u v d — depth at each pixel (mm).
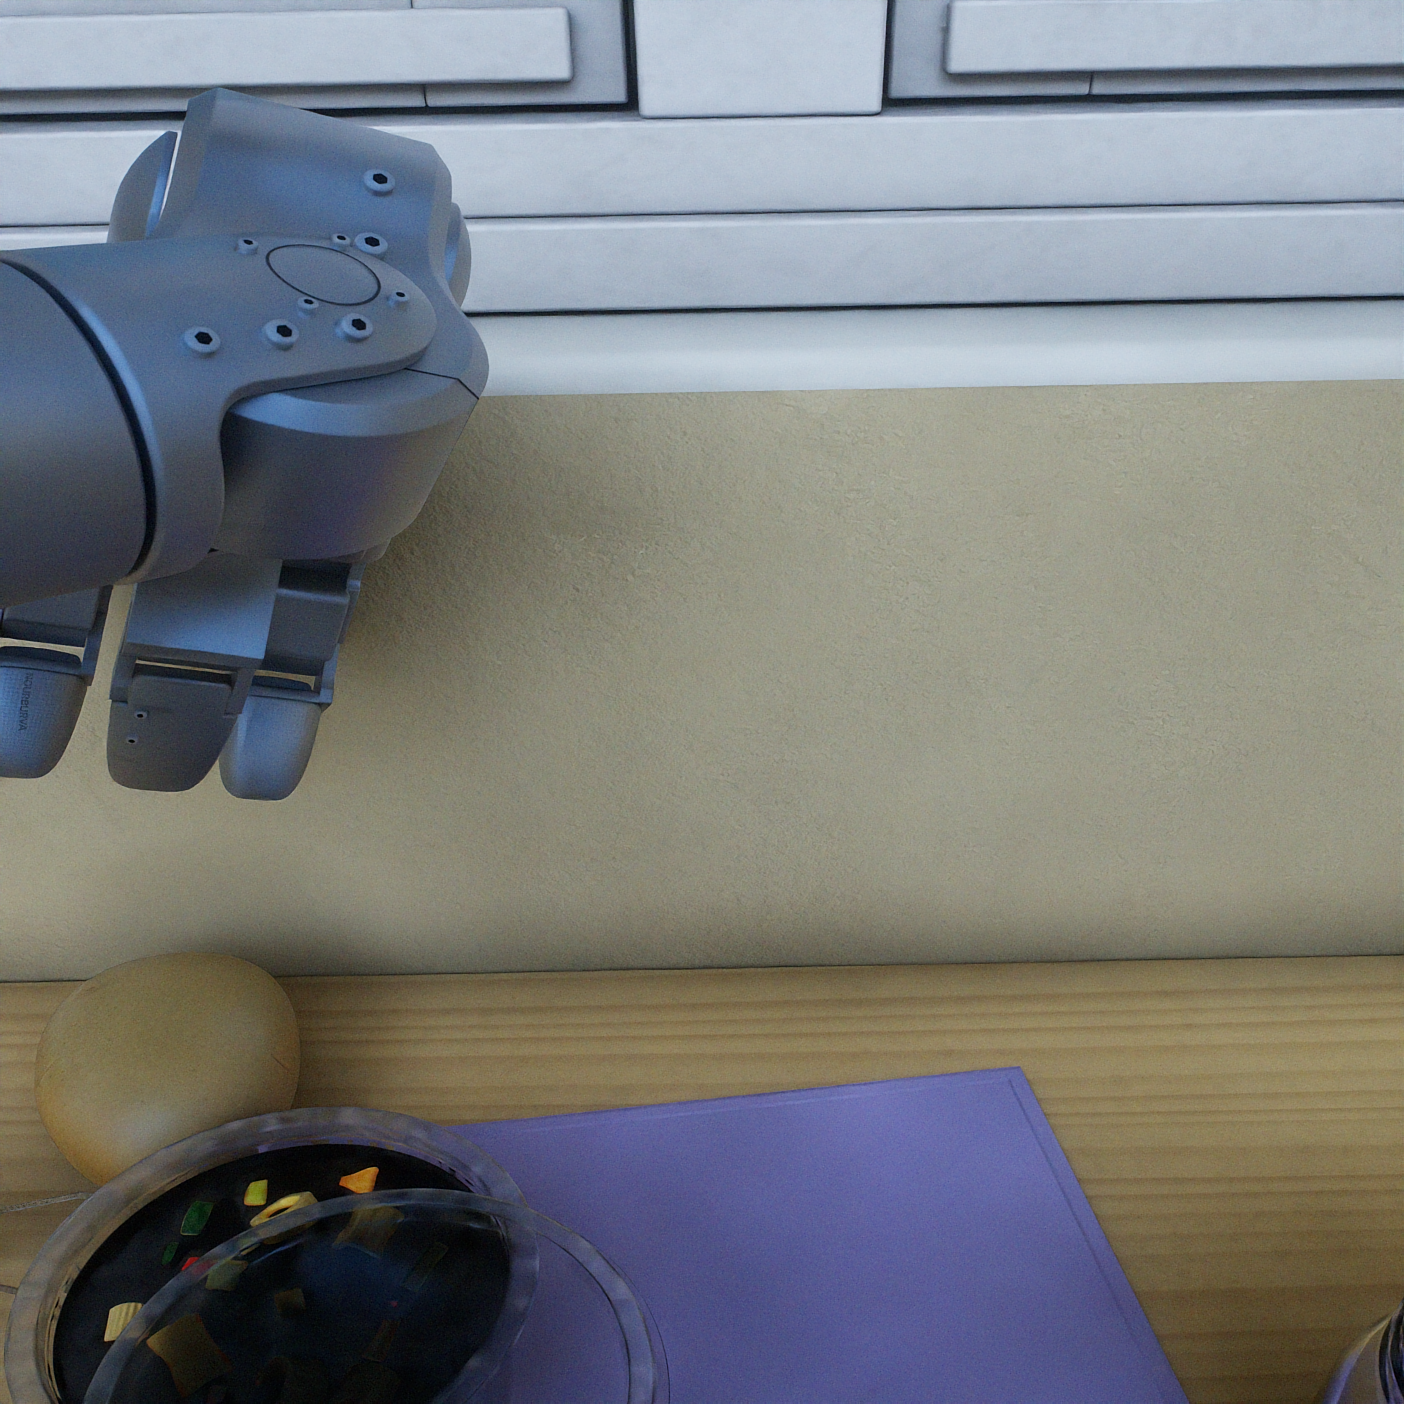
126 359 191
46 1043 441
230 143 233
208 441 199
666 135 397
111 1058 423
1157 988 521
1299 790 484
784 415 392
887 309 424
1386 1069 484
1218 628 440
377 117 412
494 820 488
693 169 403
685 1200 437
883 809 487
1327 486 409
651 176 404
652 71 390
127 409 194
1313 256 412
